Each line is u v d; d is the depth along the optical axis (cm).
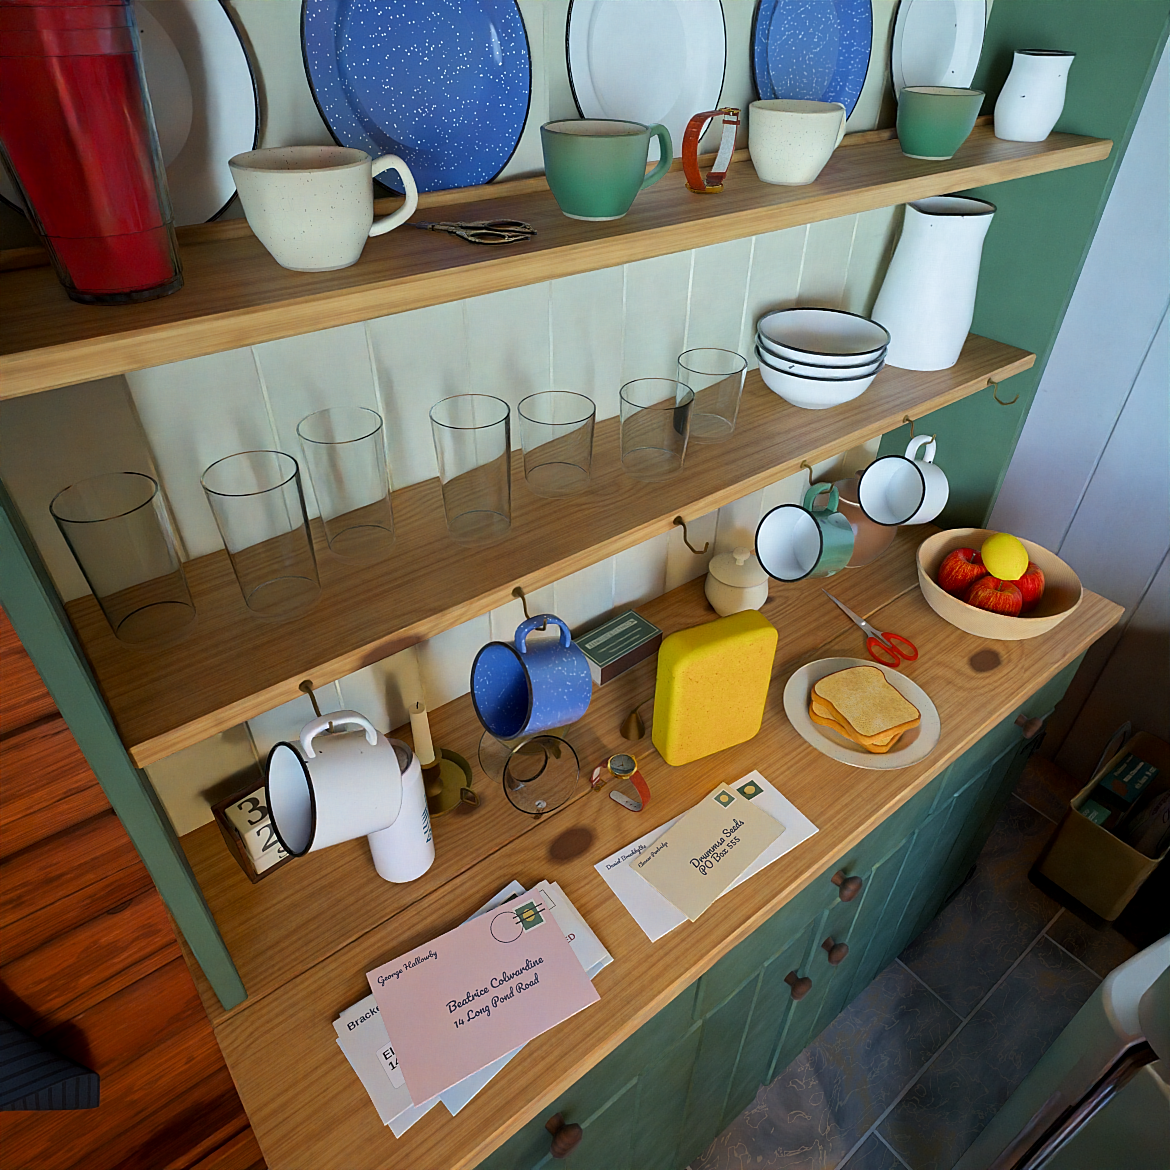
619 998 77.3
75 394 62.7
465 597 71.2
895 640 119.5
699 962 80.3
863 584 130.3
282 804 68.3
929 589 117.9
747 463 91.4
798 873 88.4
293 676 63.0
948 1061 155.8
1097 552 185.5
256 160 53.2
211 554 75.7
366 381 77.5
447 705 107.5
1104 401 172.5
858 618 122.7
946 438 136.3
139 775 61.4
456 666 105.2
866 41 93.1
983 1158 100.6
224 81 56.9
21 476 63.1
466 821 93.0
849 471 145.0
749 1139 144.8
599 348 93.9
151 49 54.7
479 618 103.5
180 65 56.0
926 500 102.5
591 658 110.0
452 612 69.9
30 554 51.6
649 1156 112.5
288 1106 69.5
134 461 67.9
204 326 46.3
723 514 126.6
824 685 106.5
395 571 74.0
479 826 92.5
